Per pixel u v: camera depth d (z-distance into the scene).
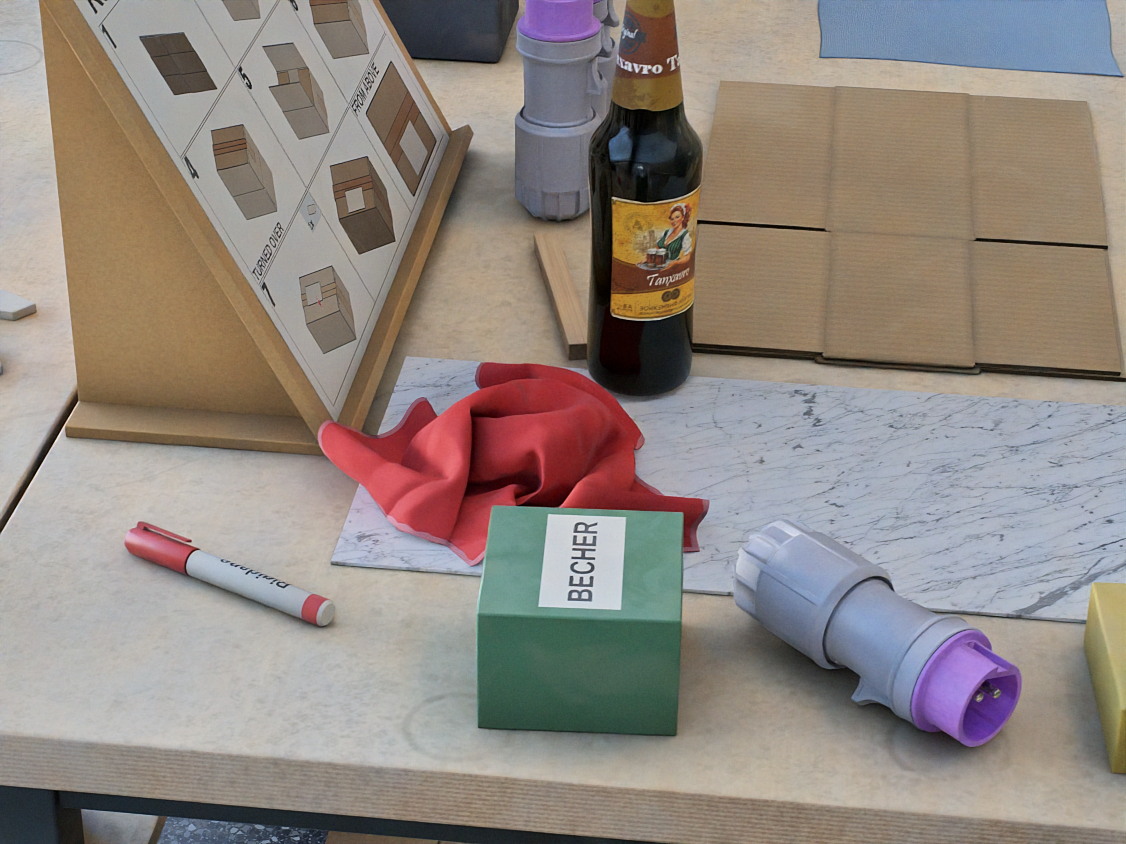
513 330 1.612
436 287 1.663
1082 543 1.398
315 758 1.228
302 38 1.645
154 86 1.417
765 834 1.216
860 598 1.262
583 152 1.720
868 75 1.990
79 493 1.435
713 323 1.608
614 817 1.222
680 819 1.217
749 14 2.102
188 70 1.466
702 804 1.211
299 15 1.655
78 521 1.410
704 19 2.091
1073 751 1.239
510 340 1.601
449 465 1.405
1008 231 1.730
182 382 1.496
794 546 1.289
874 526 1.410
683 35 2.059
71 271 1.466
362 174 1.657
